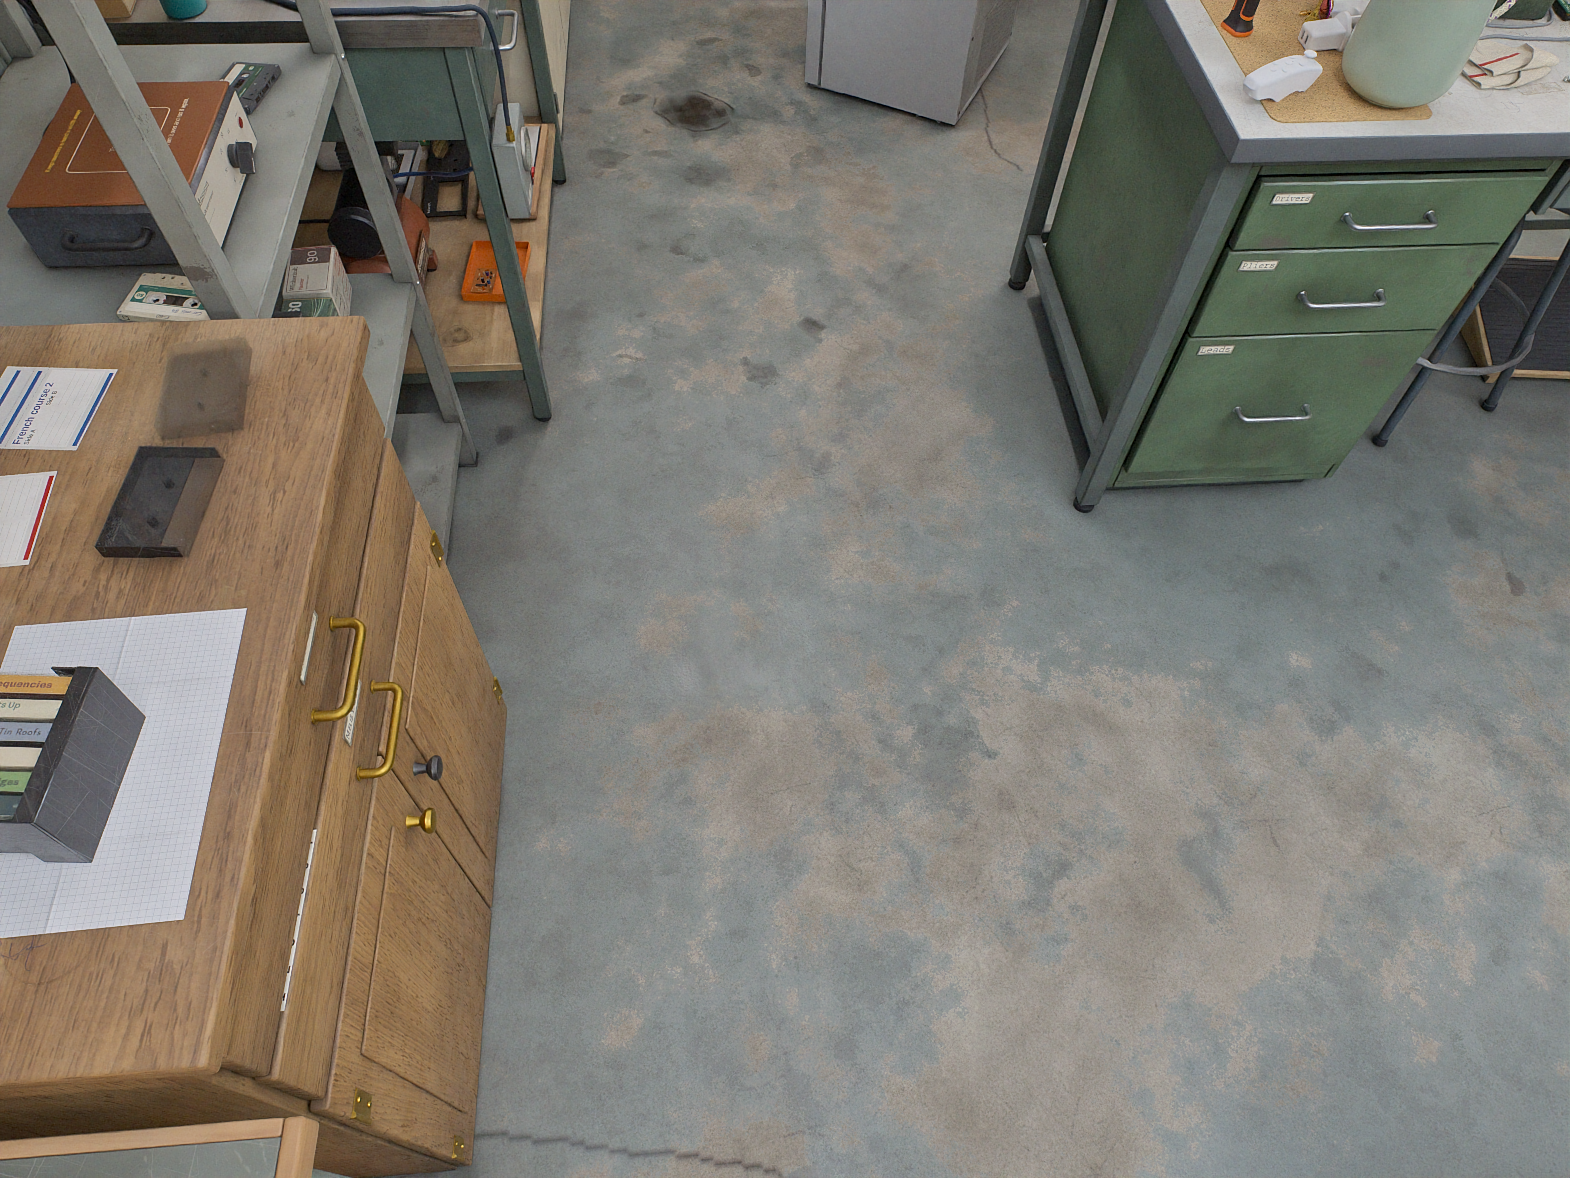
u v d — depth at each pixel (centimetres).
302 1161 69.4
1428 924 165.2
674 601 194.8
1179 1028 155.3
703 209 260.0
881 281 246.9
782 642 190.6
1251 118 139.9
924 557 202.3
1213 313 166.4
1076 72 201.9
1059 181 270.9
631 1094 148.1
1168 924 163.9
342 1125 97.6
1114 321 196.3
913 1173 143.7
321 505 90.2
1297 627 195.8
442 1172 142.0
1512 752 182.6
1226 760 180.0
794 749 178.7
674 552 201.1
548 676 185.2
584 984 156.2
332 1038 91.0
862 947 160.5
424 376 205.9
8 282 113.3
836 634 191.9
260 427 94.9
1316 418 190.2
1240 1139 147.2
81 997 67.4
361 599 104.1
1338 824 174.1
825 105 287.0
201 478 91.4
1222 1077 151.7
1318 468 205.7
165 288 112.0
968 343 236.0
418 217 208.5
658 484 210.4
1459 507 213.4
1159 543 205.9
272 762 77.4
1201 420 188.1
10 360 98.6
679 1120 146.4
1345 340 173.9
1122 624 195.0
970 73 274.5
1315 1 157.4
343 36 148.5
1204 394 182.3
